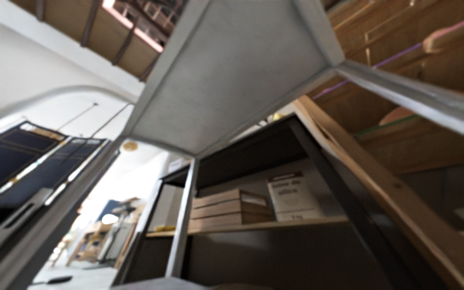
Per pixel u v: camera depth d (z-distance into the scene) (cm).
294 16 37.7
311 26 37.3
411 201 28.6
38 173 143.5
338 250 64.1
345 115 72.4
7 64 141.3
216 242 106.5
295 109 135.7
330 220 40.9
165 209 172.6
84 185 51.6
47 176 142.7
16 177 136.2
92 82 197.4
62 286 120.1
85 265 227.7
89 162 164.5
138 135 77.9
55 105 343.0
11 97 130.0
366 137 42.7
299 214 58.7
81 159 162.6
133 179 589.5
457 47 44.3
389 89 31.3
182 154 91.0
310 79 52.4
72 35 231.7
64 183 141.2
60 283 129.0
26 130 155.6
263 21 38.4
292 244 76.1
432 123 36.5
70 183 144.1
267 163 112.0
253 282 77.4
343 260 61.4
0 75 133.0
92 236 260.8
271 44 43.1
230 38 41.4
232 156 100.1
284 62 47.7
